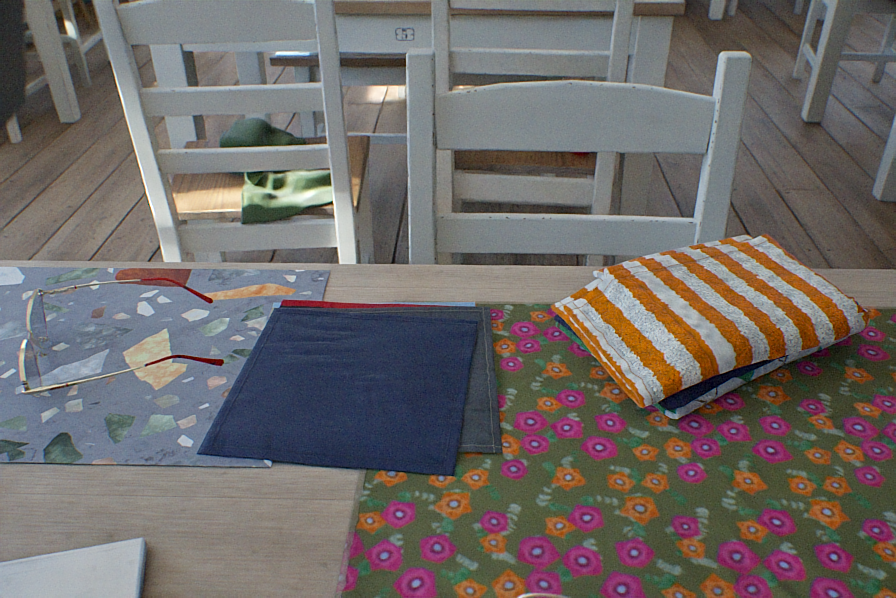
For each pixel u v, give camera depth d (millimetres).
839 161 2819
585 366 636
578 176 2730
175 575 472
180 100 1340
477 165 1711
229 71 3747
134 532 499
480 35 1752
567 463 546
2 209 2551
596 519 504
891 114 3205
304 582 467
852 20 4442
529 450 557
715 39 4142
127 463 549
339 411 587
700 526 499
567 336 670
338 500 520
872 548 484
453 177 1705
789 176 2716
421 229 934
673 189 2638
